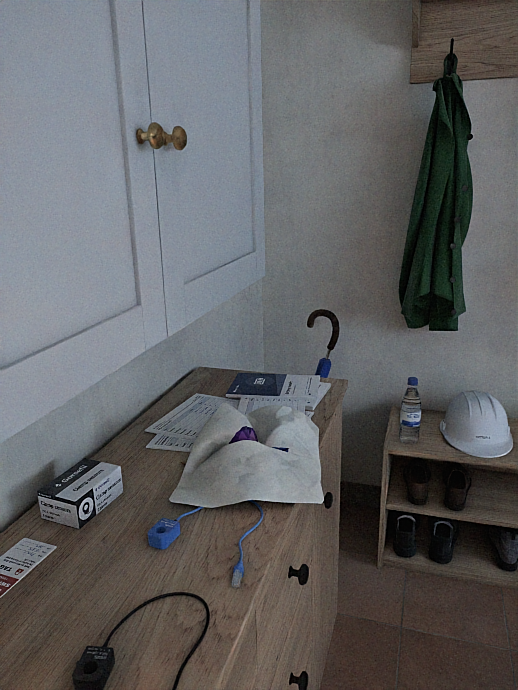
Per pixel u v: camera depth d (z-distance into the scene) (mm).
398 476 1979
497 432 1726
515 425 1887
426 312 1858
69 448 1014
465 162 1668
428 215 1699
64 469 1004
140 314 786
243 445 942
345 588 1806
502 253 1819
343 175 1893
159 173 810
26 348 578
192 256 960
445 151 1657
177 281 892
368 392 2100
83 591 712
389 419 1952
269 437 1016
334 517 1421
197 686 578
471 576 1795
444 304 1810
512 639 1599
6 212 538
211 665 602
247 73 1162
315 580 1204
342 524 2130
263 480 893
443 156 1660
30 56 554
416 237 1842
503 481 1933
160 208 820
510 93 1680
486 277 1855
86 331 665
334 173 1900
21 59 543
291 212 1983
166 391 1381
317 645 1296
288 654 979
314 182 1929
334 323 1816
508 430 1806
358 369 2084
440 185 1673
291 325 2111
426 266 1731
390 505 1812
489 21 1625
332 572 1458
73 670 599
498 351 1915
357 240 1944
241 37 1114
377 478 2196
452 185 1676
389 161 1837
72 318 649
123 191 735
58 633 648
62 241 622
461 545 1928
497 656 1545
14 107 538
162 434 1123
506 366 1922
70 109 619
